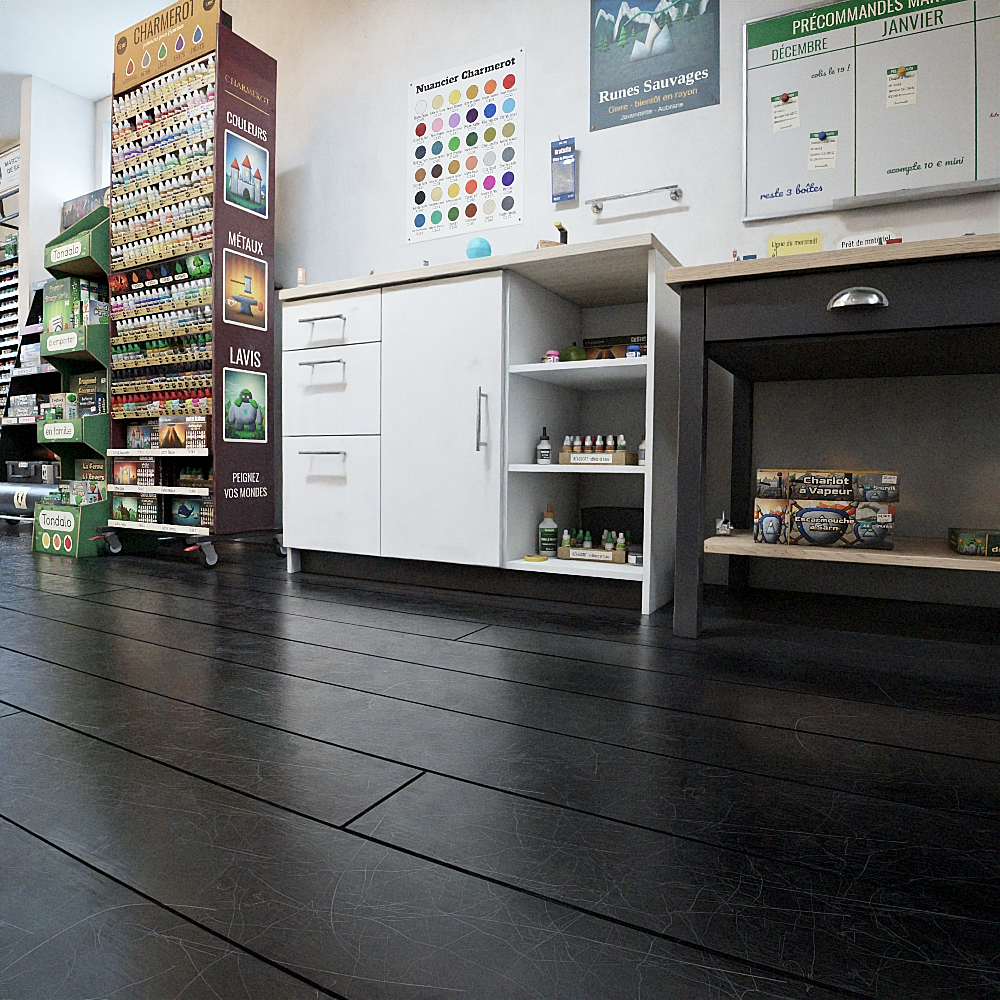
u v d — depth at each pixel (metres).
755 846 0.631
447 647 1.328
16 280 4.034
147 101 2.342
